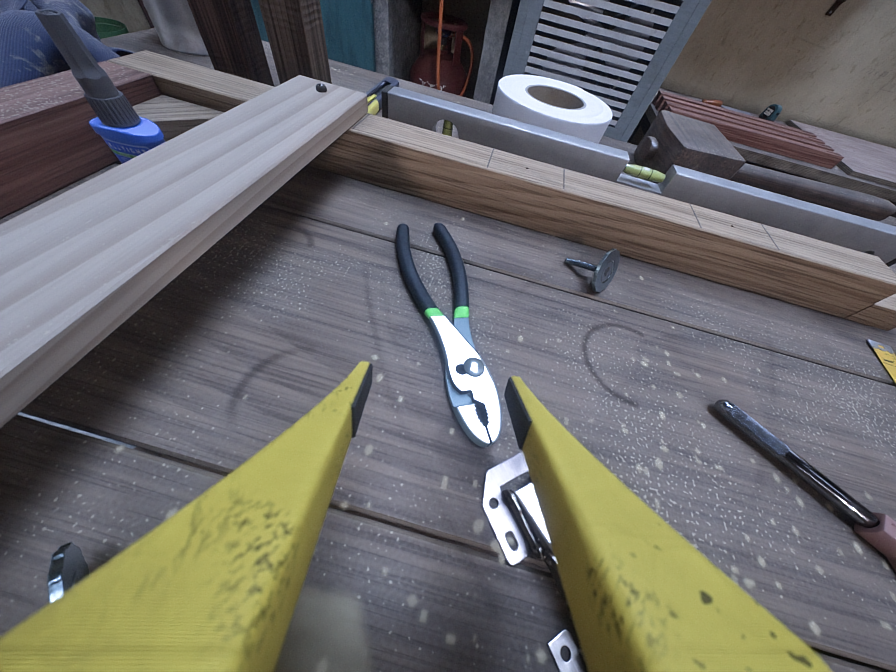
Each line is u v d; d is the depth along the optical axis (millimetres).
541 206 272
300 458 65
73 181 231
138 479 133
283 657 110
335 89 265
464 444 165
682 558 56
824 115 1499
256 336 182
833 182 1195
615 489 69
